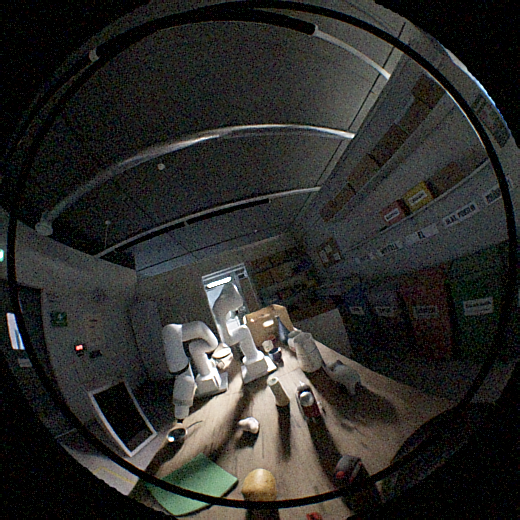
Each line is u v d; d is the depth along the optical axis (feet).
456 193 1.581
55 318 2.026
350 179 4.535
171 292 10.244
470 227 1.396
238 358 2.771
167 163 5.113
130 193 5.361
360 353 4.365
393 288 3.409
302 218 10.595
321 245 9.377
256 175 8.330
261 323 3.520
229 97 3.455
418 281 2.622
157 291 10.072
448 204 1.940
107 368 3.895
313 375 1.509
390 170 3.303
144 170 4.765
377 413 0.530
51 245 2.606
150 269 14.795
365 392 0.831
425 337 2.184
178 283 10.562
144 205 6.592
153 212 7.463
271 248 12.520
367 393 0.805
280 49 1.863
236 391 1.634
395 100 1.815
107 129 2.224
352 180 4.468
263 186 9.624
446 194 1.756
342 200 5.382
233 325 22.678
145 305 8.197
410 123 1.626
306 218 10.140
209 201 9.001
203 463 0.375
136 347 7.118
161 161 4.856
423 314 2.305
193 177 6.611
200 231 12.106
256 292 11.127
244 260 11.844
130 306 7.902
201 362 1.937
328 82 3.249
